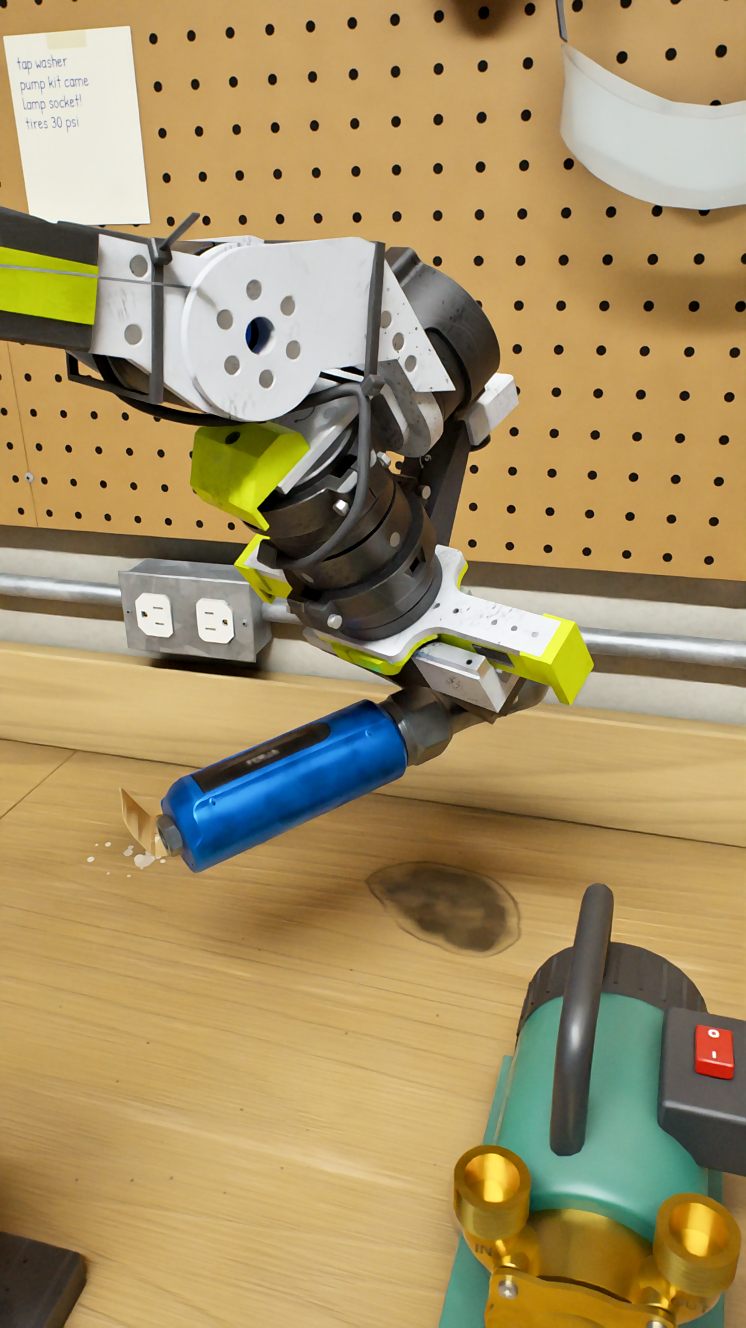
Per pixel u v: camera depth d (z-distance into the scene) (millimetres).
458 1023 571
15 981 611
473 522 675
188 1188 479
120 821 767
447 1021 573
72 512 768
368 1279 437
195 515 737
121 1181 484
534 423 637
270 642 793
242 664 809
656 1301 333
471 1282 422
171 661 818
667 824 726
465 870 701
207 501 390
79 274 285
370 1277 438
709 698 703
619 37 541
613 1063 408
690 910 656
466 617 428
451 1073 539
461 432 445
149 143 638
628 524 645
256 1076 540
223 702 800
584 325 605
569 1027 359
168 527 748
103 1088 535
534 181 581
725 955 617
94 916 665
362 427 357
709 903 662
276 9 585
